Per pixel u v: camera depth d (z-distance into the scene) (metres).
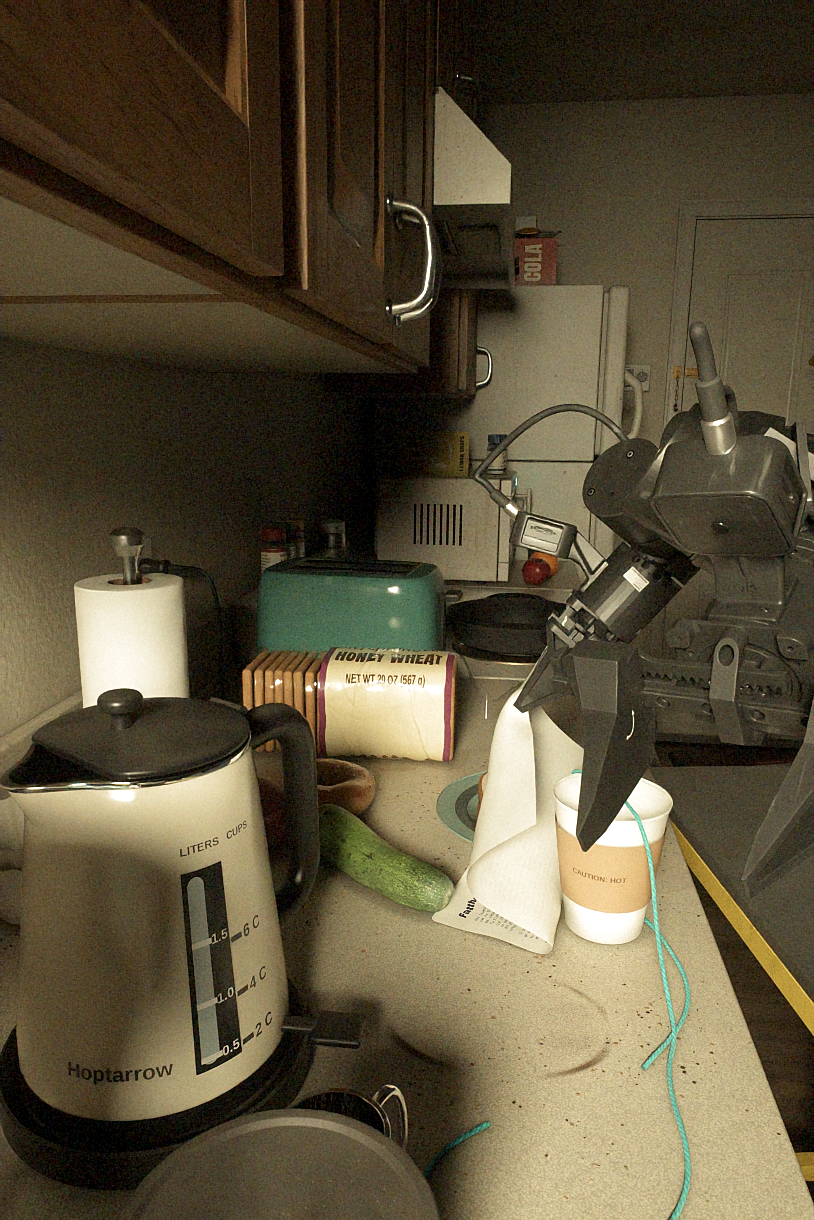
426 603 1.112
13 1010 0.569
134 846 0.423
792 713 0.330
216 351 0.888
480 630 1.401
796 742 3.465
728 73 2.802
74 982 0.432
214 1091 0.454
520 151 3.122
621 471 0.591
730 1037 0.551
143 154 0.296
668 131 3.045
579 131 3.082
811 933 0.782
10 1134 0.456
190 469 1.220
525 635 1.379
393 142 0.826
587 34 2.534
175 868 0.431
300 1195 0.279
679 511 0.327
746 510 0.310
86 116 0.257
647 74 2.817
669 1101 0.498
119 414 0.998
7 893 0.646
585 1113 0.489
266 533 1.474
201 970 0.442
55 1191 0.436
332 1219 0.271
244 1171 0.288
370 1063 0.525
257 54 0.412
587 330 2.353
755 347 3.165
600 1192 0.439
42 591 0.851
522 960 0.628
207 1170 0.288
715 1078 0.516
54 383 0.858
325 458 2.059
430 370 1.980
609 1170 0.452
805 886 0.862
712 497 0.310
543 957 0.632
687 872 0.754
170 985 0.436
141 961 0.430
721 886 0.896
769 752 3.481
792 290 3.107
